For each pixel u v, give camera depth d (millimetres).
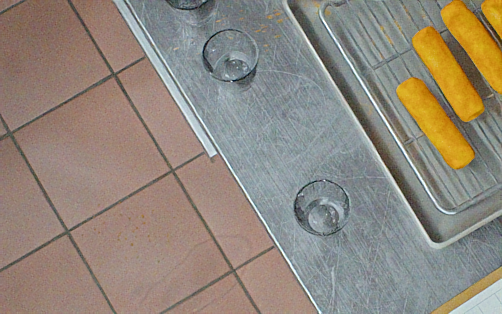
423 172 1092
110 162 2004
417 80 1065
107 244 1975
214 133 1102
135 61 2043
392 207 1086
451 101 1066
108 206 1990
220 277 1964
